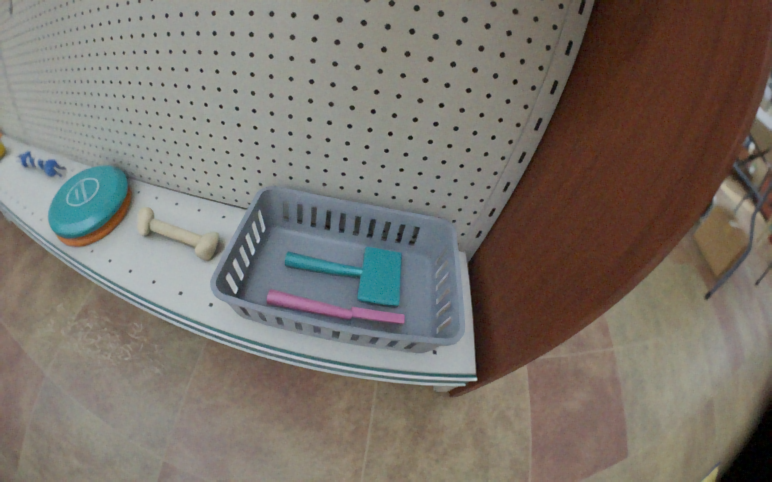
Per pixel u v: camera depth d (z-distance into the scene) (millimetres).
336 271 393
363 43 290
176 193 488
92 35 305
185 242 391
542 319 240
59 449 149
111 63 336
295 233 456
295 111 354
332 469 288
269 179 433
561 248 244
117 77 351
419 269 430
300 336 331
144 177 487
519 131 320
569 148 258
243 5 276
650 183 140
